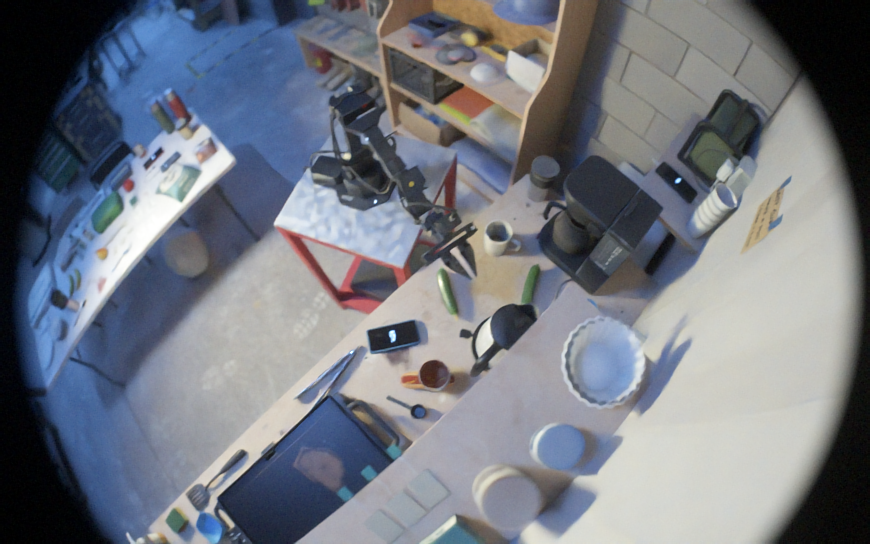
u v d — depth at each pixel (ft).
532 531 1.609
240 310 7.008
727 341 1.364
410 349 3.693
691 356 1.673
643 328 3.191
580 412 1.922
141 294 7.185
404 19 5.691
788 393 0.695
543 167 3.772
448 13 5.758
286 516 2.898
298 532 2.843
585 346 1.982
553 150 6.790
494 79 5.219
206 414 6.268
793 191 1.425
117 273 4.704
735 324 1.389
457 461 1.856
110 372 6.500
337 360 3.664
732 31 2.490
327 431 3.202
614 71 4.460
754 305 1.297
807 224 1.090
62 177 7.926
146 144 9.009
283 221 4.079
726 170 2.805
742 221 2.231
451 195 5.066
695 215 2.989
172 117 9.338
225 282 7.227
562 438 1.679
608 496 1.304
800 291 0.928
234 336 6.824
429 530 1.721
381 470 3.078
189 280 7.269
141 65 11.302
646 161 5.278
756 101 2.918
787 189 1.540
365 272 6.325
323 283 5.734
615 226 2.880
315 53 8.643
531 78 4.802
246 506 2.912
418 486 1.801
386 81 6.731
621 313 3.760
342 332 6.831
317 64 9.048
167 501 5.530
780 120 2.365
